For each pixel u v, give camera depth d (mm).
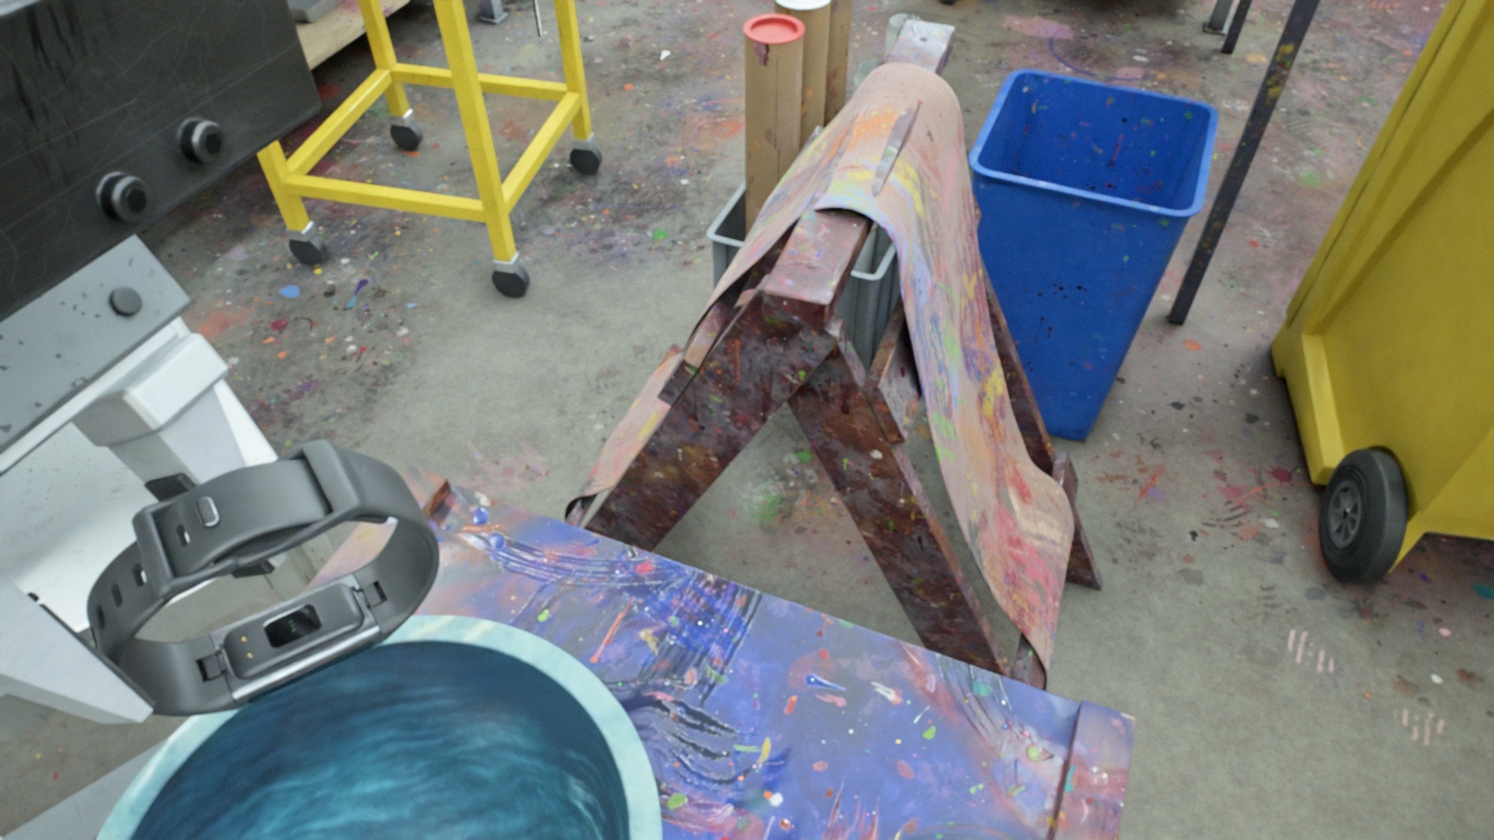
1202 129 1531
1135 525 1606
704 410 945
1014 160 1698
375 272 2042
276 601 1510
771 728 464
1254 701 1398
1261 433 1740
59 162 122
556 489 1657
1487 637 1467
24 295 121
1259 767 1334
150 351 228
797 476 1675
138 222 134
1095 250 1429
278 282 2020
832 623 502
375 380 1830
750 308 832
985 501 1146
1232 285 2012
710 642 495
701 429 967
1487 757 1343
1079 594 1518
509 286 1968
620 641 495
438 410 1779
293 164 1941
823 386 902
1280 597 1514
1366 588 1524
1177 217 1334
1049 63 2627
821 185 867
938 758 454
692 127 2416
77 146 124
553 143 2029
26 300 122
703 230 2137
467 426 1753
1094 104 1586
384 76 2177
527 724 379
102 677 206
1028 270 1499
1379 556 1406
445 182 2259
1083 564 1492
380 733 386
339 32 2305
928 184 971
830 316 782
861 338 1659
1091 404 1647
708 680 481
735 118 2443
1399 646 1457
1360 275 1596
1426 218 1441
